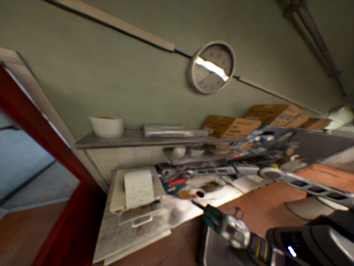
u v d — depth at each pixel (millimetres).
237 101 763
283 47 559
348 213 429
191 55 444
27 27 273
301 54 633
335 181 2493
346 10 520
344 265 328
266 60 584
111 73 401
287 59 627
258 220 1264
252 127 686
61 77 364
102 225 540
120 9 299
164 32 364
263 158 1725
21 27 270
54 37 298
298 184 433
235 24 414
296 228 506
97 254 435
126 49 365
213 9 362
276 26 469
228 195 858
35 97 374
